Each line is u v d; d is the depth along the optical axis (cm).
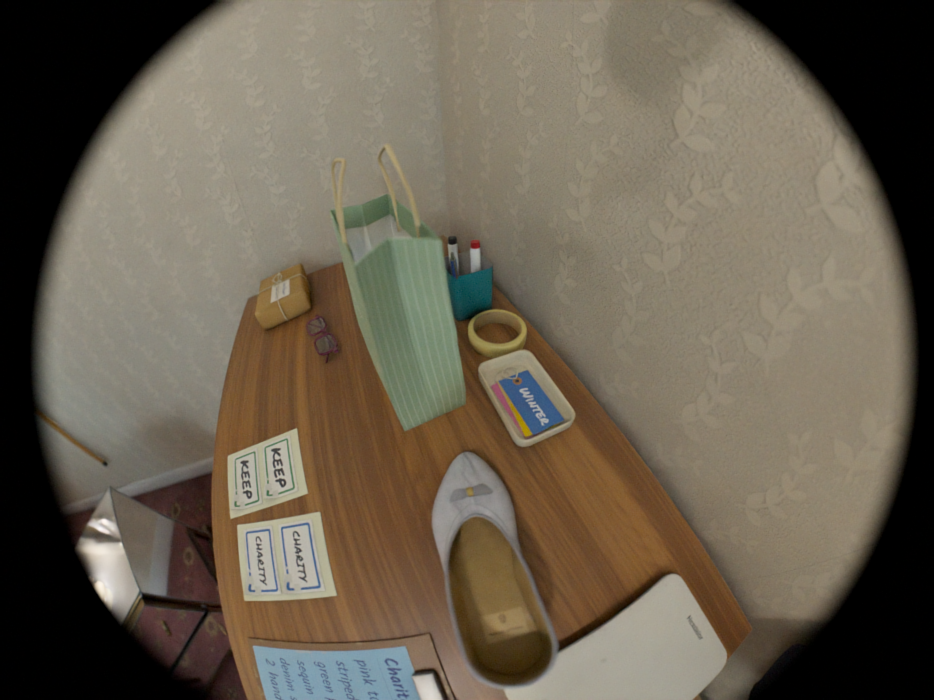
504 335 47.5
